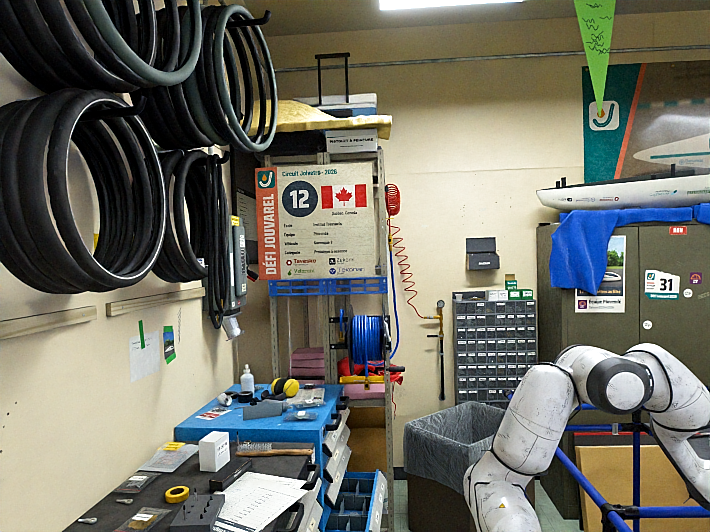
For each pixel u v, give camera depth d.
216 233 1.678
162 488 1.380
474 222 3.318
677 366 0.868
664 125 3.184
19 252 0.952
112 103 1.087
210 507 1.222
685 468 0.956
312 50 3.358
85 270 0.991
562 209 3.056
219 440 1.504
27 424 1.081
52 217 1.186
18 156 0.892
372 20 3.193
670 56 3.175
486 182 3.302
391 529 2.478
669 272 2.732
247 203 2.835
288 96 3.384
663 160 3.192
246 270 2.285
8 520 1.014
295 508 1.314
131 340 1.535
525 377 0.917
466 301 3.178
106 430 1.384
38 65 1.015
